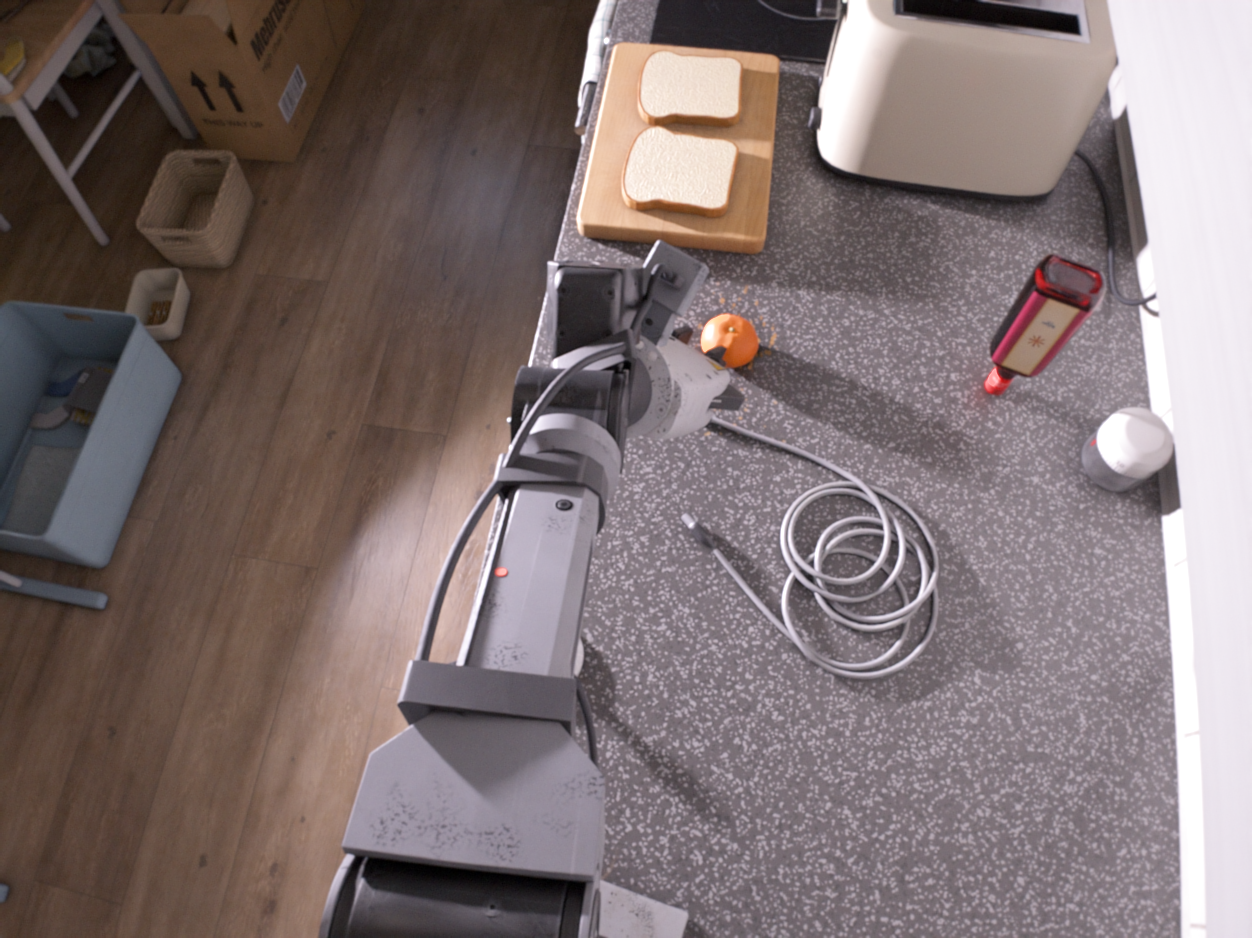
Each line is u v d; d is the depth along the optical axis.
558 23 2.340
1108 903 0.626
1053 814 0.655
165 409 1.859
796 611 0.729
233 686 1.625
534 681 0.304
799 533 0.757
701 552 0.753
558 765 0.282
